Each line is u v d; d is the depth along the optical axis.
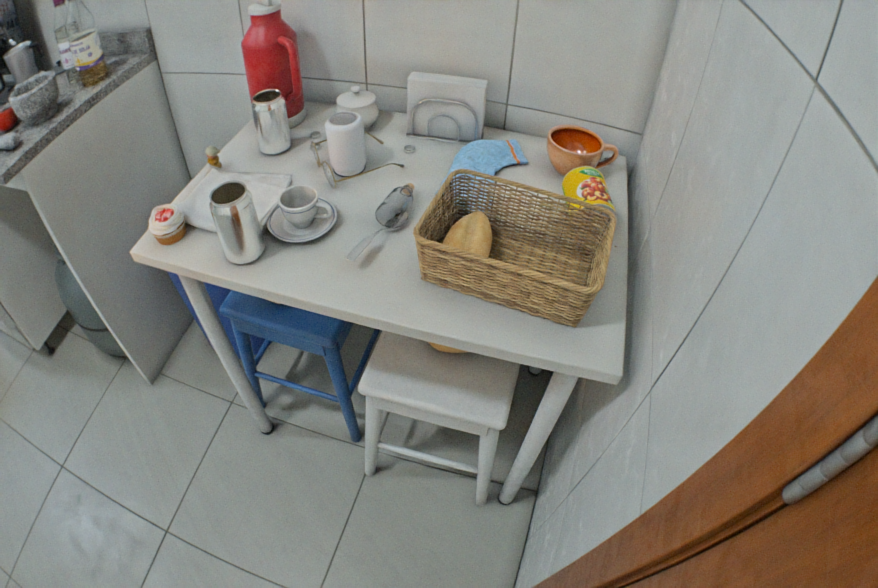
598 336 0.678
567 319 0.680
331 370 1.120
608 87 0.894
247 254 0.736
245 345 1.176
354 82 1.051
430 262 0.700
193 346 1.536
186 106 1.216
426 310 0.704
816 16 0.245
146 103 1.133
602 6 0.778
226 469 1.266
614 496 0.567
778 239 0.306
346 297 0.717
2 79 0.992
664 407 0.488
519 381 1.487
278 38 0.865
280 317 1.065
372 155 0.951
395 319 0.693
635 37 0.800
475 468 1.114
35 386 1.373
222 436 1.333
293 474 1.272
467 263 0.663
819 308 0.234
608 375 0.642
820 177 0.250
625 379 0.695
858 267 0.198
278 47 0.875
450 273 0.695
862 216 0.198
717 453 0.306
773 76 0.331
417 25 0.913
